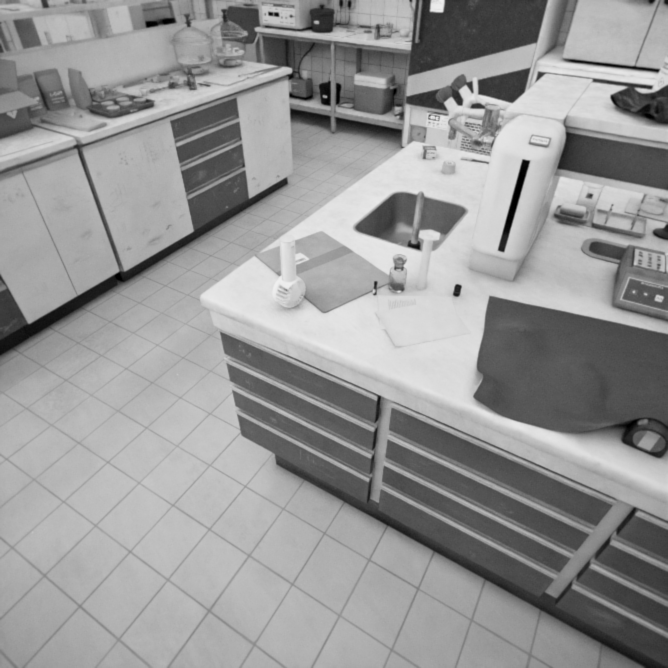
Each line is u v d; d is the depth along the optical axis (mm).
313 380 1300
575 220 1659
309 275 1380
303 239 1543
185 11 5743
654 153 1069
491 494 1182
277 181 3828
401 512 1466
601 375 1078
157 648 1441
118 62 2966
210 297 1304
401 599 1553
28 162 2158
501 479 1129
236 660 1419
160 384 2270
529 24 3435
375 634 1475
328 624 1495
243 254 3178
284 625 1491
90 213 2497
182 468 1920
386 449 1309
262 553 1662
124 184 2611
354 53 5115
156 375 2315
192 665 1408
